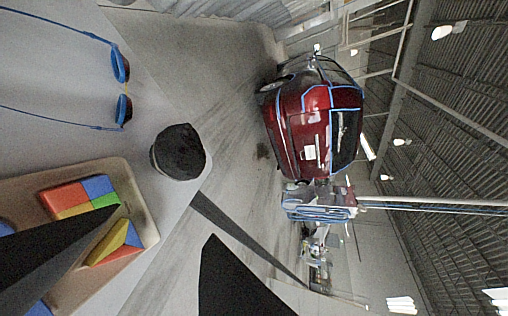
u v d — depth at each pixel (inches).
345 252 352.08
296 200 134.93
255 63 106.39
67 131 6.32
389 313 256.82
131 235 7.29
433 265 234.50
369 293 285.20
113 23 28.78
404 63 242.71
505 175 121.82
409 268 278.88
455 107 179.04
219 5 50.07
